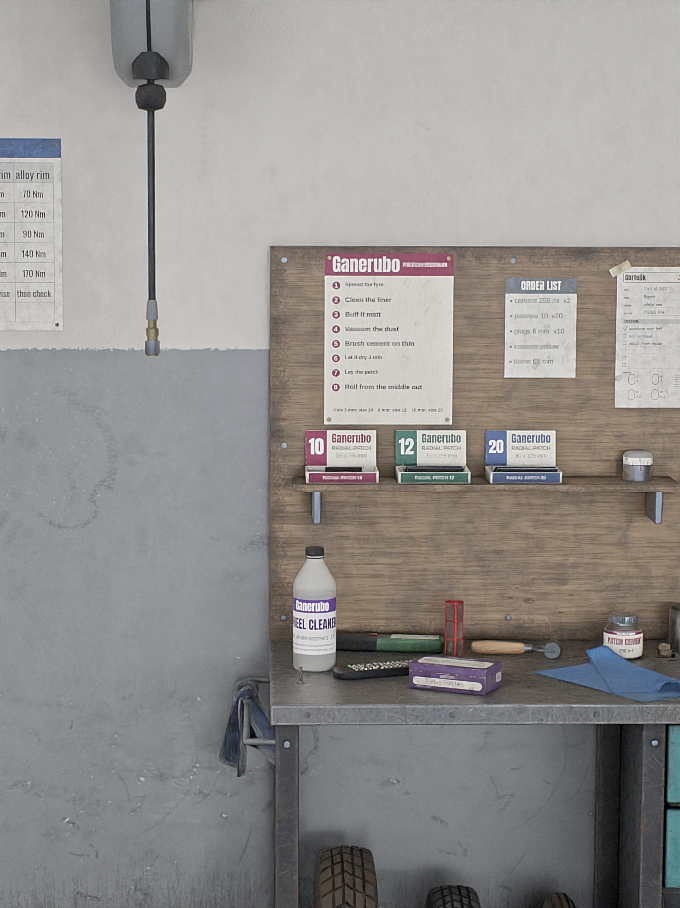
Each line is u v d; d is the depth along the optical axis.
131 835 4.823
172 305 4.688
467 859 4.854
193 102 4.639
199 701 4.793
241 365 4.708
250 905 4.851
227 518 4.747
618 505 4.740
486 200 4.683
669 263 4.682
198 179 4.658
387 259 4.661
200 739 4.803
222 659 4.783
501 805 4.842
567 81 4.659
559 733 4.827
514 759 4.831
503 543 4.742
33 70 4.620
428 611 4.755
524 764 4.833
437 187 4.677
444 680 4.277
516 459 4.705
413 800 4.834
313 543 4.729
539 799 4.843
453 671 4.266
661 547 4.754
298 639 4.449
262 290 4.691
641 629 4.584
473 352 4.691
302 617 4.437
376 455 4.710
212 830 4.828
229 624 4.774
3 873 4.824
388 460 4.713
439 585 4.749
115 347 4.695
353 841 4.841
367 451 4.694
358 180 4.669
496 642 4.607
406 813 4.837
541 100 4.662
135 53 4.249
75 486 4.728
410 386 4.694
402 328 4.679
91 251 4.669
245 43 4.628
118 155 4.647
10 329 4.682
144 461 4.726
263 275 4.687
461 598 4.754
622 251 4.675
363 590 4.744
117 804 4.814
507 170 4.677
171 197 4.661
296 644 4.456
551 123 4.668
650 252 4.678
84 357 4.695
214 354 4.704
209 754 4.807
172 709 4.793
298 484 4.576
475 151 4.670
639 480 4.633
